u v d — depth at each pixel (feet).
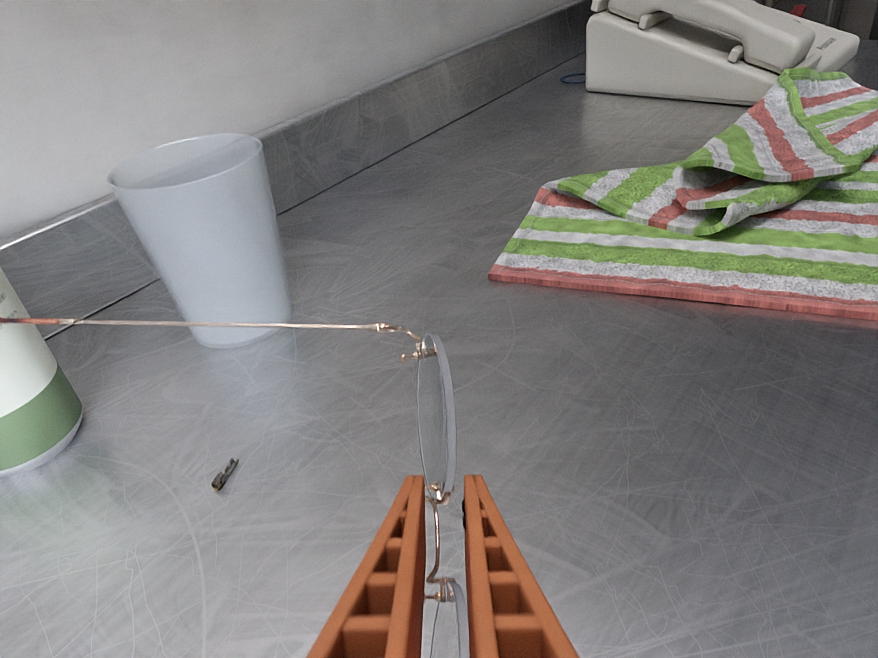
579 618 0.639
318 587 0.704
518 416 0.888
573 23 2.439
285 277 1.309
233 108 1.454
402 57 1.837
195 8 1.322
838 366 0.892
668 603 0.640
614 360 0.962
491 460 0.827
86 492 0.870
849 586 0.632
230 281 1.325
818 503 0.714
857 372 0.877
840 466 0.752
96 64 1.202
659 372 0.927
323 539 0.757
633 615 0.634
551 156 1.682
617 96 2.041
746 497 0.732
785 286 1.040
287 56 1.530
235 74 1.435
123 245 1.286
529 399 0.914
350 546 0.744
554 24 2.335
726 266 1.109
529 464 0.813
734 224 1.228
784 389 0.868
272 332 1.144
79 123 1.207
